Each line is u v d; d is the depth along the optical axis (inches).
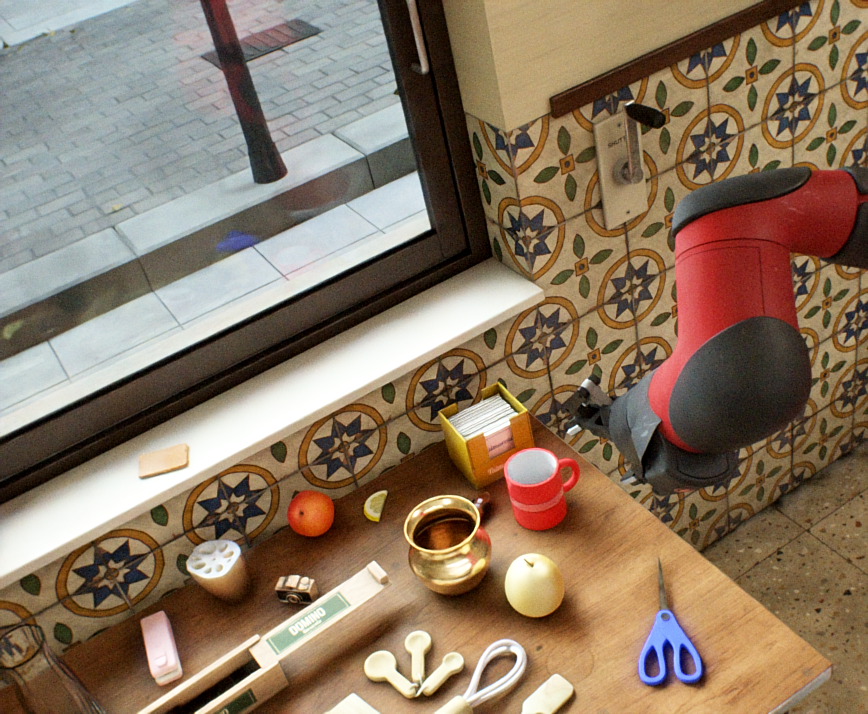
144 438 63.91
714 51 69.11
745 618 53.97
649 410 33.10
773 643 52.50
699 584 56.20
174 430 63.99
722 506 93.76
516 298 68.33
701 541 94.47
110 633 61.26
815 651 51.71
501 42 60.11
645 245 73.75
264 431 62.28
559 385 75.42
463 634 56.49
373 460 69.10
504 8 59.22
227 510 64.53
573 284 71.70
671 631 53.63
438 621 57.49
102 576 61.78
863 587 88.82
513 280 70.06
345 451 67.47
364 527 64.23
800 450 96.54
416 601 58.89
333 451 66.94
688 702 50.80
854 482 98.13
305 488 67.06
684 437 31.64
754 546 94.39
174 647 58.74
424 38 63.08
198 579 59.77
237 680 55.79
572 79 63.96
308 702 54.89
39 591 59.95
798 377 29.10
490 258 72.75
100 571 61.55
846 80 77.31
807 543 93.56
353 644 57.33
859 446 101.59
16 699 58.68
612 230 71.40
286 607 60.32
